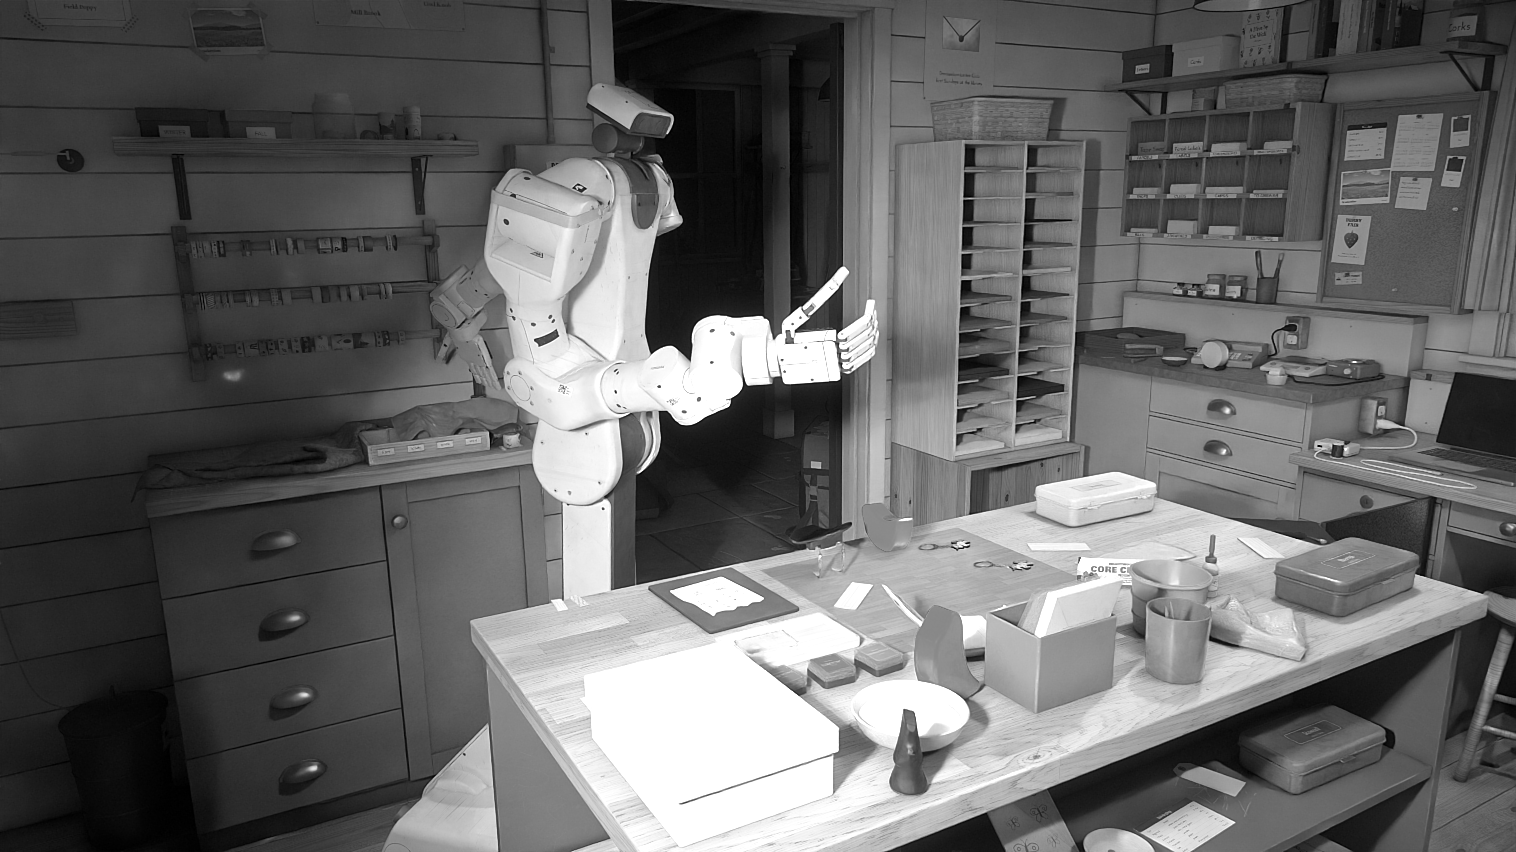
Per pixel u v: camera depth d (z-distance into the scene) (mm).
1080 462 3495
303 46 2469
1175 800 1495
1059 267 3413
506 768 1487
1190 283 3845
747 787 977
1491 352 2962
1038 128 3289
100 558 2464
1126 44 3775
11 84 2211
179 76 2358
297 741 2354
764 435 6411
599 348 1715
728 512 4867
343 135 2484
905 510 3556
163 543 2141
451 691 2522
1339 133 3194
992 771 1071
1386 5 2947
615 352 1713
